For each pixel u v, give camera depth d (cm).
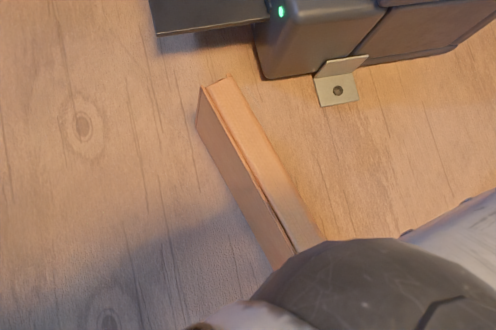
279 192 22.7
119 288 28.1
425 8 26.8
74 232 28.3
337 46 29.5
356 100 35.0
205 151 31.5
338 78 35.0
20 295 26.8
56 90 30.2
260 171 22.8
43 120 29.5
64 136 29.6
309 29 25.6
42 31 30.9
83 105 30.3
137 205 29.5
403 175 34.6
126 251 28.7
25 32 30.7
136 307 28.0
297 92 34.3
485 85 38.5
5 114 29.1
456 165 35.9
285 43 27.1
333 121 34.4
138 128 30.8
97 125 30.2
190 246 29.6
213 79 32.9
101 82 31.0
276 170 23.0
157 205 29.8
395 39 31.0
